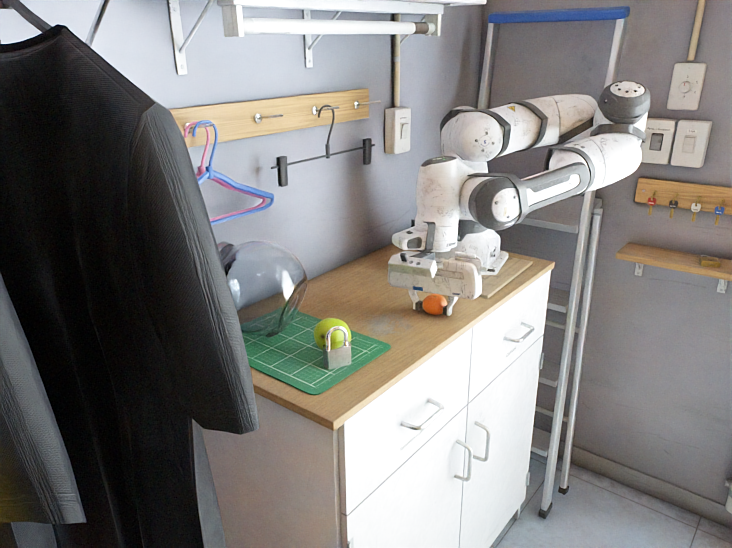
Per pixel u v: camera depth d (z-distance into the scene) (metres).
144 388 0.597
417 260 1.132
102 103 0.502
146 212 0.489
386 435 1.060
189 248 0.504
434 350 1.135
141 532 0.659
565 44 1.718
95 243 0.558
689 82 1.549
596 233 1.679
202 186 1.159
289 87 1.280
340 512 1.025
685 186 1.626
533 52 1.780
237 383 0.551
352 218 1.557
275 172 1.304
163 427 0.604
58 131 0.554
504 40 1.822
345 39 1.384
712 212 1.617
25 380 0.421
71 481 0.456
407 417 1.108
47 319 0.709
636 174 1.706
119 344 0.590
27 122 0.572
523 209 1.122
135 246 0.507
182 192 0.495
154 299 0.527
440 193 1.159
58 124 0.551
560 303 1.726
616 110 1.259
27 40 0.536
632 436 1.959
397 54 1.523
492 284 1.405
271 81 1.237
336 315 1.274
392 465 1.103
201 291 0.518
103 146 0.513
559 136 1.366
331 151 1.433
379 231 1.668
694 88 1.551
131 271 0.522
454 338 1.193
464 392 1.291
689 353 1.767
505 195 1.102
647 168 1.683
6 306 0.414
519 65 1.817
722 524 1.857
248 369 0.558
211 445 1.212
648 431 1.919
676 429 1.861
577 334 1.968
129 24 0.976
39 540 0.528
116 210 0.514
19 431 0.423
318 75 1.341
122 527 0.710
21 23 0.854
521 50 1.800
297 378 1.034
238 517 1.232
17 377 0.417
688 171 1.623
